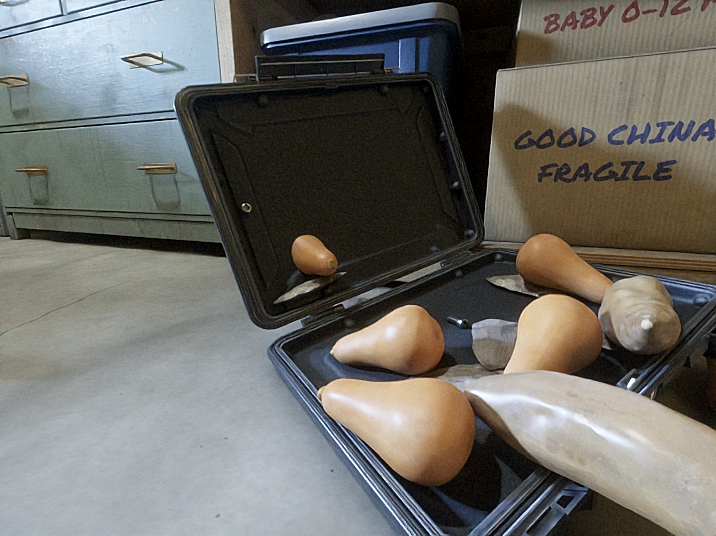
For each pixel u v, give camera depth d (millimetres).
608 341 329
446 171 616
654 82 525
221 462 268
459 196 615
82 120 1030
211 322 534
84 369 400
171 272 829
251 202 449
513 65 639
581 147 578
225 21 679
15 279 768
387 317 338
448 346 378
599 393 188
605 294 338
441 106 594
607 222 587
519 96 594
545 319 291
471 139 1120
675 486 146
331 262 427
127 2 880
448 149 603
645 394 254
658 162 544
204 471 259
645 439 159
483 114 1091
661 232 563
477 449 253
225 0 669
